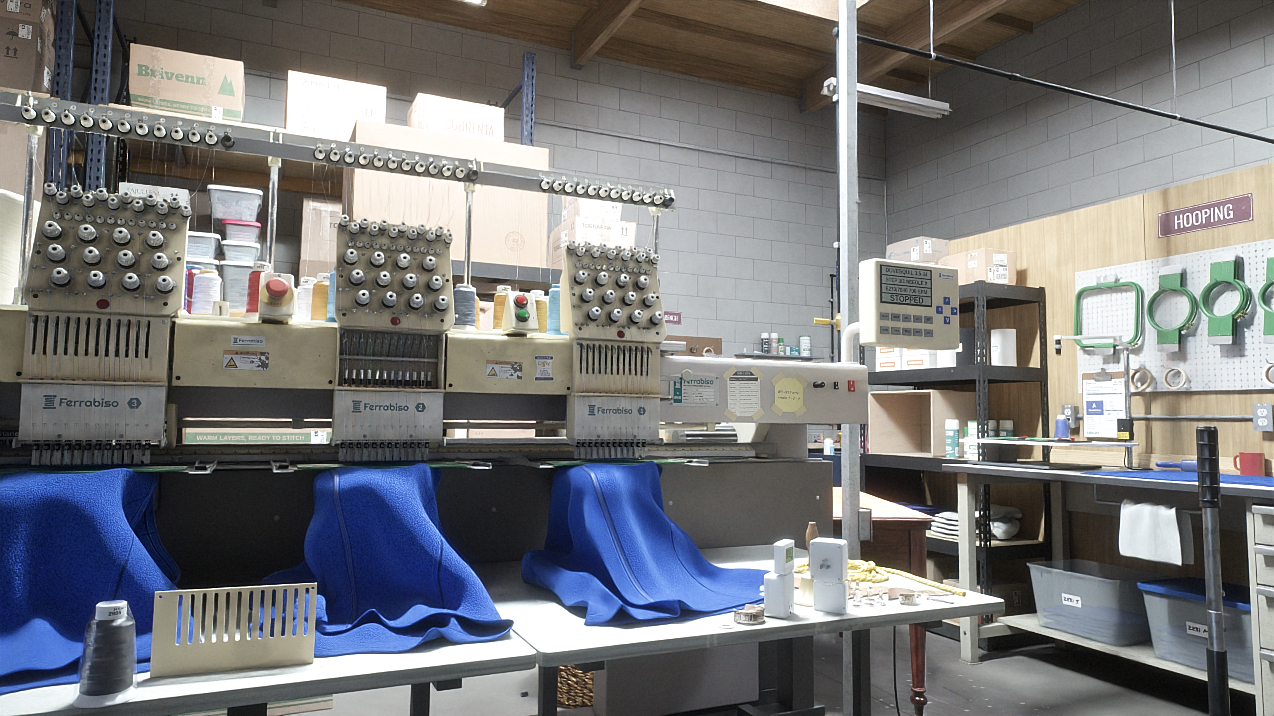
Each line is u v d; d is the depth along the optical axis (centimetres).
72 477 135.3
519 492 212.1
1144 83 620.3
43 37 480.0
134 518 144.1
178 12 599.2
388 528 149.9
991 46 751.9
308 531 149.1
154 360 150.3
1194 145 585.2
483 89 691.7
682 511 231.5
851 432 291.1
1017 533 448.2
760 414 227.7
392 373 170.3
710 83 786.5
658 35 737.2
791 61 787.6
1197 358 364.9
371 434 165.3
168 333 151.9
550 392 183.8
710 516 235.2
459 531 205.1
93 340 146.6
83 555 131.9
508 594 170.7
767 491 243.7
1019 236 455.3
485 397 195.8
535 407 200.8
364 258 171.4
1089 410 409.3
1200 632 318.8
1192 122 395.1
